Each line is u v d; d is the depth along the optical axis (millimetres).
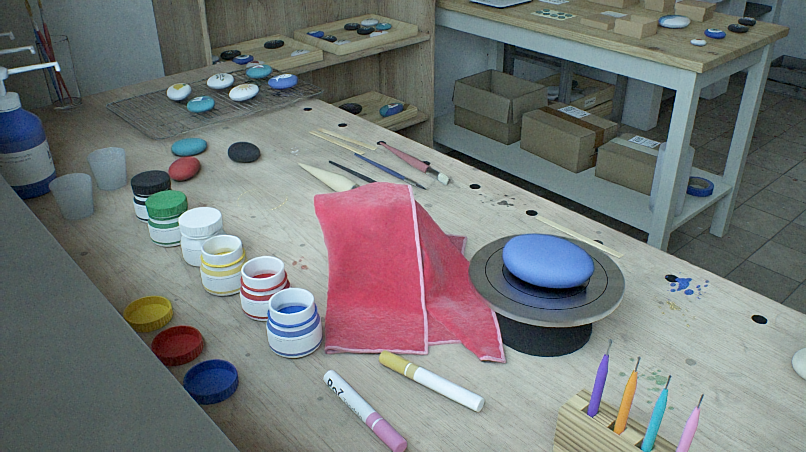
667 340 817
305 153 1278
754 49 2134
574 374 769
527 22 2336
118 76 2135
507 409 724
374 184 888
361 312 859
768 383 752
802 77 3877
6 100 1068
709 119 3684
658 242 2271
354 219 842
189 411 467
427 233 870
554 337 803
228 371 774
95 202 1121
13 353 518
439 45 3024
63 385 488
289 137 1342
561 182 2571
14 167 1097
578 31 2213
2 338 533
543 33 2351
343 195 865
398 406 729
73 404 472
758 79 2336
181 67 2111
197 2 1887
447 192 1142
